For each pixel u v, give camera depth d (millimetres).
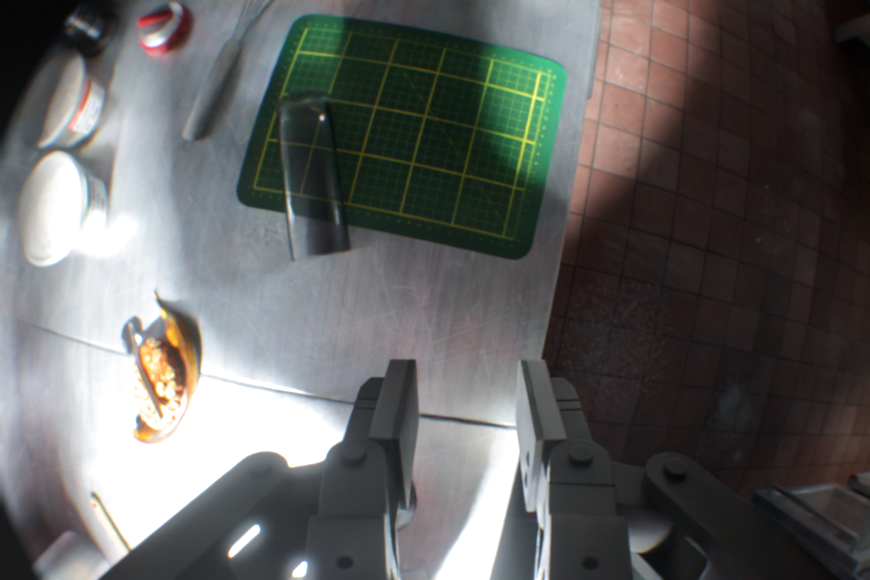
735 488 1642
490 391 476
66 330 385
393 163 430
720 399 1563
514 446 488
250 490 75
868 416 1781
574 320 1431
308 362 443
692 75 1394
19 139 292
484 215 450
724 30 1395
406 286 450
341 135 417
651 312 1470
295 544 83
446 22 419
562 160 458
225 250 415
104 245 386
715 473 1608
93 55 336
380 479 82
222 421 434
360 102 416
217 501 71
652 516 82
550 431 98
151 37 330
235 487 75
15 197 318
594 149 1375
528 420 107
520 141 446
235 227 414
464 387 471
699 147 1429
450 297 458
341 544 61
